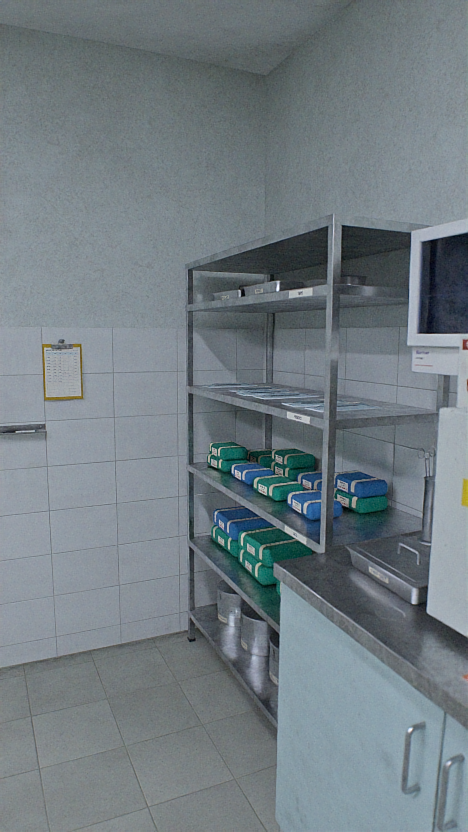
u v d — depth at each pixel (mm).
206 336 2652
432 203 1705
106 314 2455
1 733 2031
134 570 2654
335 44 2100
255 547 2178
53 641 2536
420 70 1709
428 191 1717
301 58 2323
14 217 2252
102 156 2360
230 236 2643
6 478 2364
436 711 935
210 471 2446
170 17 2115
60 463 2450
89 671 2442
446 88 1620
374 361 1998
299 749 1382
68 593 2538
